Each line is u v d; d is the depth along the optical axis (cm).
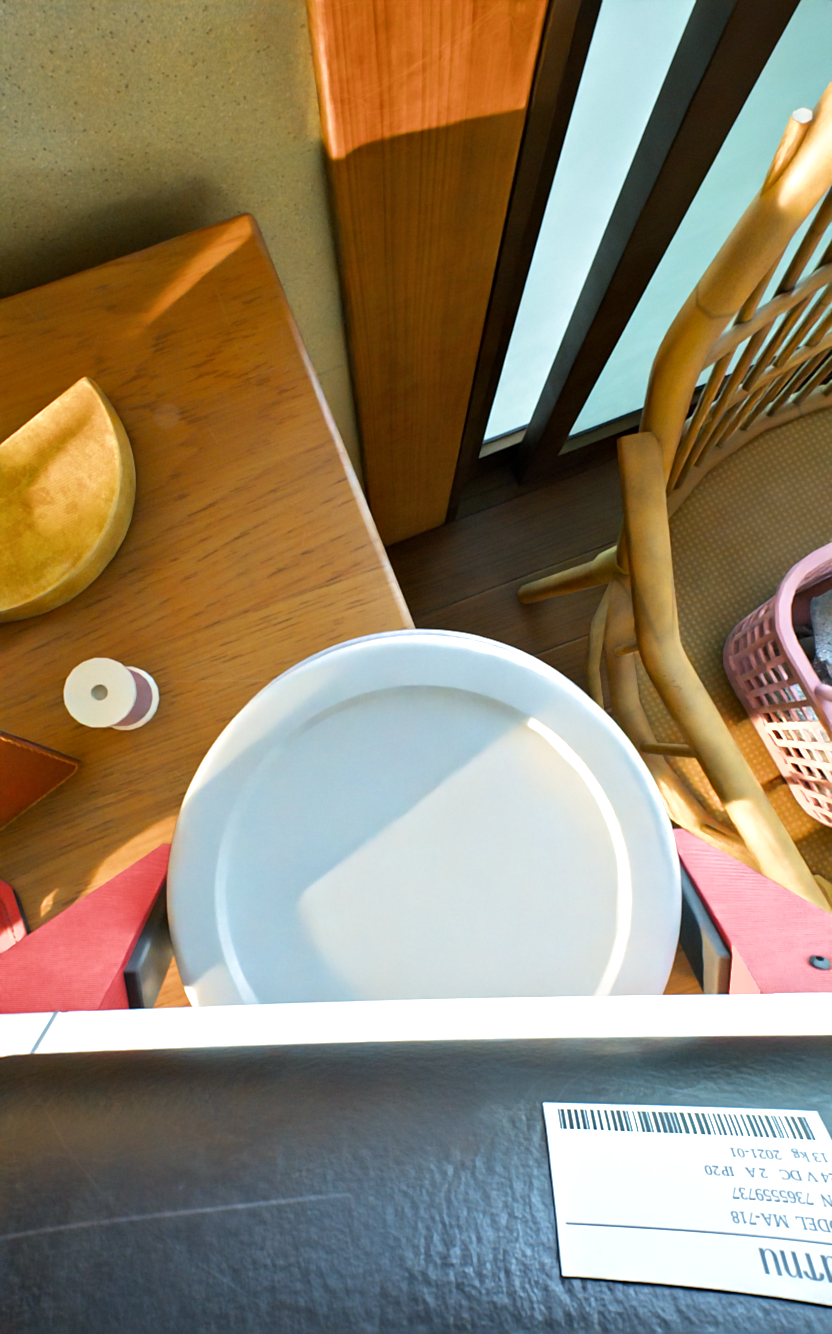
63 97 39.5
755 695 84.4
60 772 41.9
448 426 92.1
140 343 45.1
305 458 44.6
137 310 45.3
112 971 11.7
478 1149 5.1
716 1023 8.1
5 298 45.5
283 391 44.9
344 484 44.4
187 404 44.8
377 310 63.6
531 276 82.8
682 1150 5.0
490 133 49.6
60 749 43.3
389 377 75.1
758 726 88.5
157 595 44.0
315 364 71.5
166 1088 5.7
